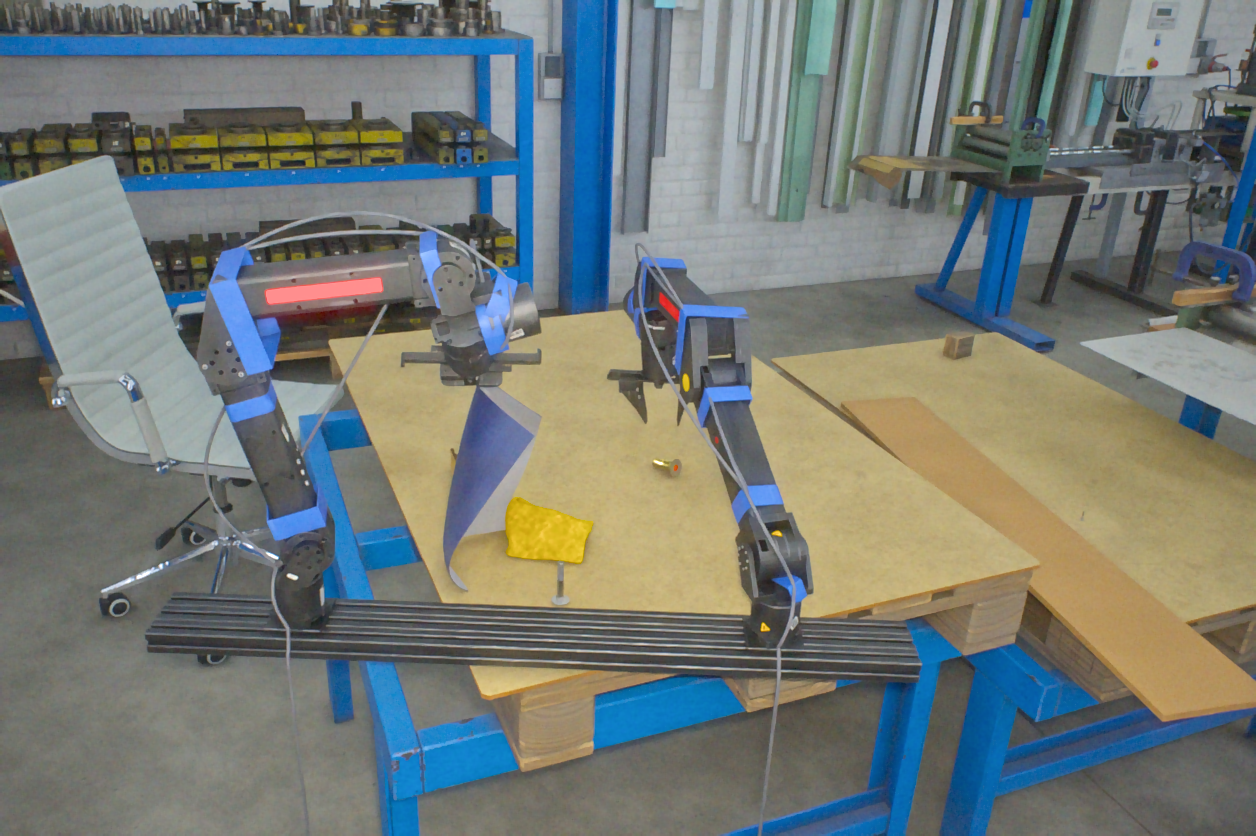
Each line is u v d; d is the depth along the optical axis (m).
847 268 5.757
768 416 1.982
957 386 2.683
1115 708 2.577
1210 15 5.999
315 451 2.102
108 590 2.721
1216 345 2.297
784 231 5.501
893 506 1.680
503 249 4.242
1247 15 6.104
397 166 3.923
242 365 1.108
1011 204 4.875
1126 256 6.515
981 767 2.013
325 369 4.356
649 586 1.446
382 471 3.556
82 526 3.162
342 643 1.262
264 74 4.255
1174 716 1.531
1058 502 2.133
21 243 2.307
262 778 2.257
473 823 2.166
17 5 3.528
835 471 1.784
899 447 2.313
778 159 5.174
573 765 2.328
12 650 2.617
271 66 4.252
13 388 4.062
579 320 2.438
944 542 1.583
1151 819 2.248
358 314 4.498
